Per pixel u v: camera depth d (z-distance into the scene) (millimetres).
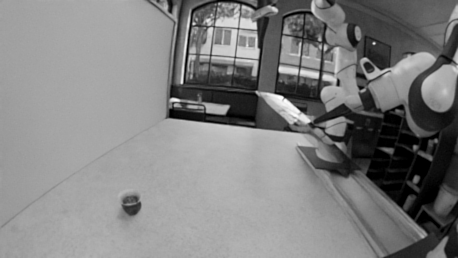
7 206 140
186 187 582
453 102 120
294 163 876
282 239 389
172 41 1313
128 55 786
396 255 223
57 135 394
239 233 406
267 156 938
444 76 134
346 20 2767
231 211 493
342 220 448
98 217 338
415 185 1027
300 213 497
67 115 441
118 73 732
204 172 704
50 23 281
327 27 712
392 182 1474
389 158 1773
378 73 291
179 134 1114
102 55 588
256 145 1088
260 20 504
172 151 853
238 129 1395
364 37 2806
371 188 572
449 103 125
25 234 143
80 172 493
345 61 726
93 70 552
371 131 2695
